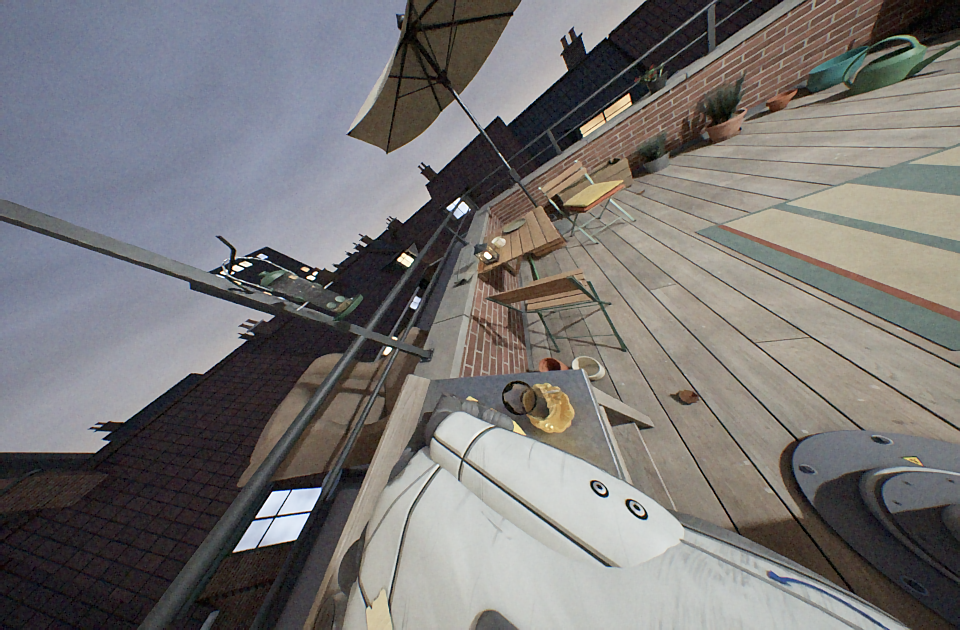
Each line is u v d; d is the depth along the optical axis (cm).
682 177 177.7
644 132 198.9
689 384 83.3
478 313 117.1
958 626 37.6
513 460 5.1
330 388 60.1
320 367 139.9
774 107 163.5
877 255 77.0
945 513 40.3
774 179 124.5
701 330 93.5
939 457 47.7
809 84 152.6
